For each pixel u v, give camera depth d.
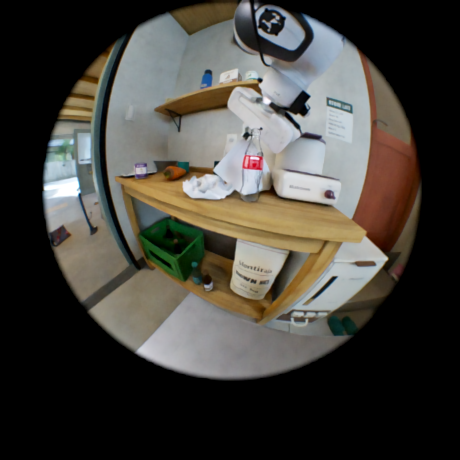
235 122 0.594
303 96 0.130
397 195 0.304
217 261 0.756
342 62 0.226
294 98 0.140
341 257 0.202
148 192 0.293
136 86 0.383
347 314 0.257
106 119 0.310
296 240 0.203
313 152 0.272
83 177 1.483
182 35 0.399
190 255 0.597
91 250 0.524
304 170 0.294
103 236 0.768
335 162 0.451
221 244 0.859
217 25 0.356
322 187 0.228
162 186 0.314
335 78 0.297
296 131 0.188
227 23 0.331
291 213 0.200
